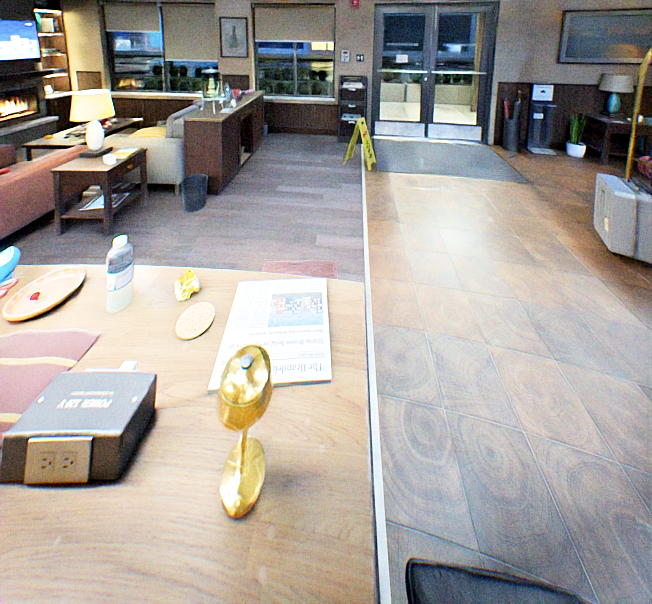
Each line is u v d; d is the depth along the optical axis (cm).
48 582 59.4
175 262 237.7
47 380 82.8
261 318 92.2
